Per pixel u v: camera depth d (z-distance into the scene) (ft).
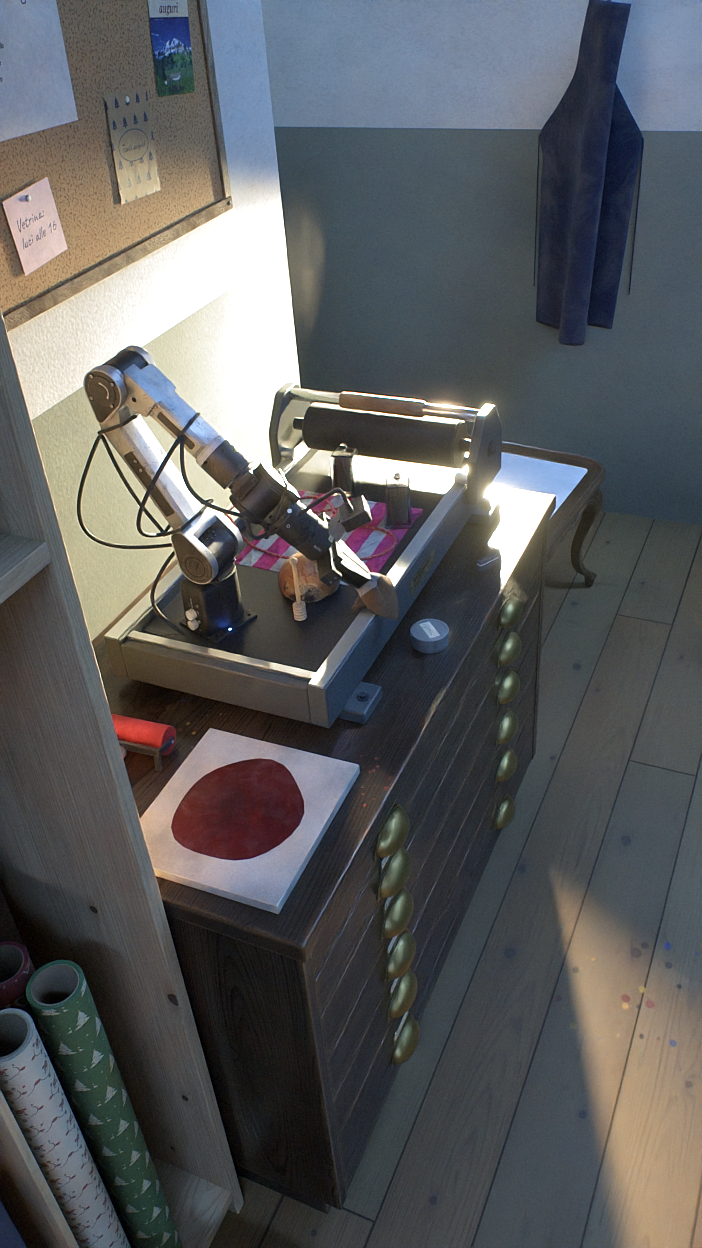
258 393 6.928
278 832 4.383
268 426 7.147
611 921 7.022
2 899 4.221
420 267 10.666
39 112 4.551
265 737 4.955
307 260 11.150
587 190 9.047
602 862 7.438
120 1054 5.056
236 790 4.604
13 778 3.961
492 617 5.705
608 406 10.685
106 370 4.566
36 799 3.980
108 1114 4.289
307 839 4.340
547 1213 5.539
